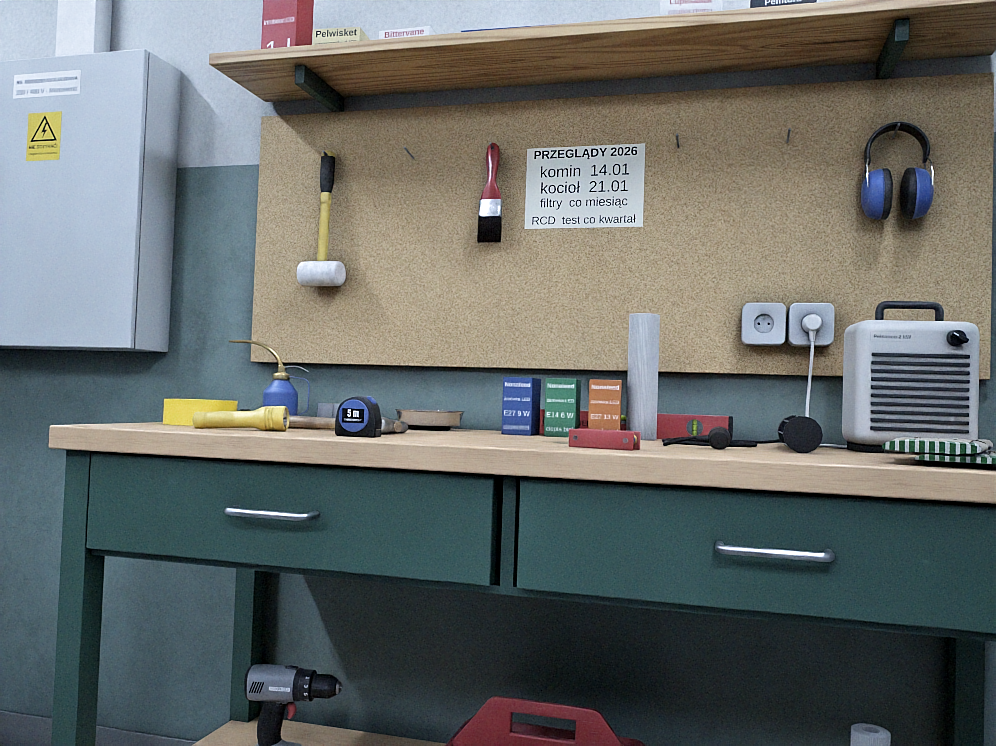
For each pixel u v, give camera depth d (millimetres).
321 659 1988
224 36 2129
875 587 1109
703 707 1760
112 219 2022
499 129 1901
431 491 1273
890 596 1103
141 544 1400
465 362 1898
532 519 1231
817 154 1722
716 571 1161
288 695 1637
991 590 1073
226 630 2056
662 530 1182
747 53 1694
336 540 1310
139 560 2128
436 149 1938
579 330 1834
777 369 1725
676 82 1830
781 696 1722
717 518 1164
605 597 1219
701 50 1687
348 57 1783
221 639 2058
